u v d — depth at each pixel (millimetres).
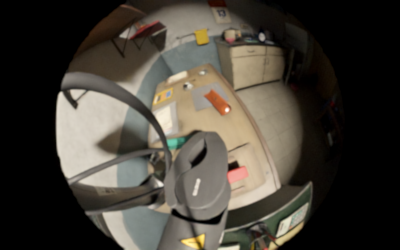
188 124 387
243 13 442
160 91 615
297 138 726
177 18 549
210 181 73
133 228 83
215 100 370
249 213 232
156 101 556
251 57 836
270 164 218
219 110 357
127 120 317
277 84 1217
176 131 384
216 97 366
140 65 478
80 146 73
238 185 213
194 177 79
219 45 930
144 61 538
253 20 524
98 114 168
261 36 568
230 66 1011
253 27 663
